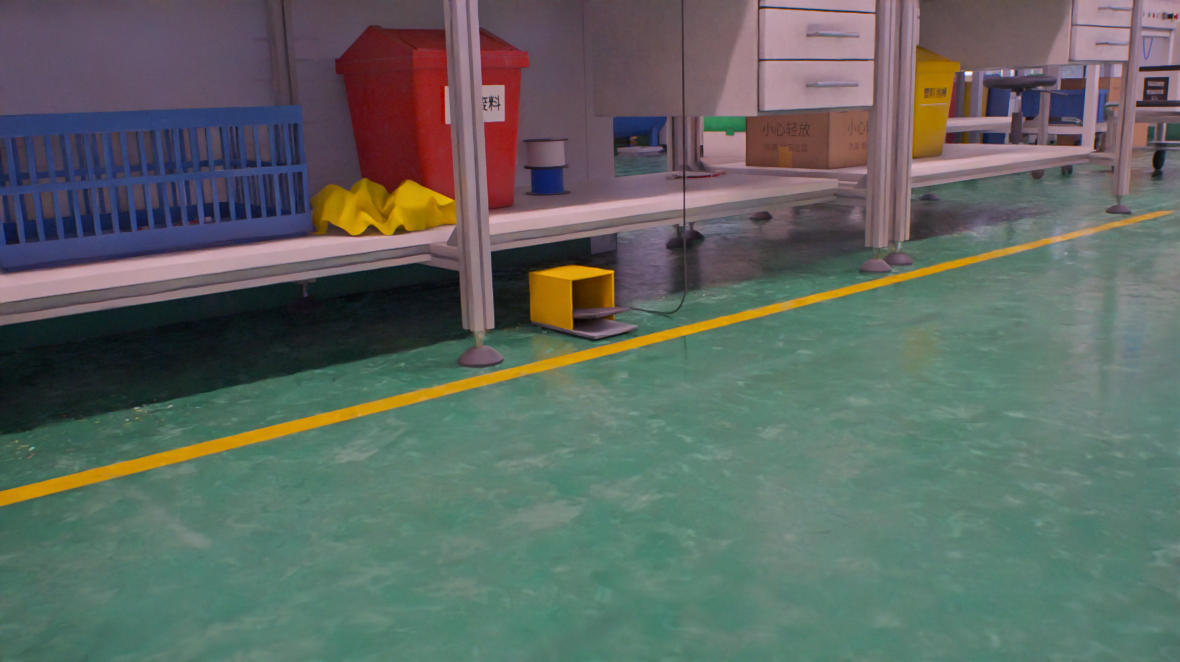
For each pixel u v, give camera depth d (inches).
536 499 44.91
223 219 76.42
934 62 121.03
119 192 79.47
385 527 42.43
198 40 81.66
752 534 40.70
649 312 82.35
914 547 39.08
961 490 44.41
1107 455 47.96
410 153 76.98
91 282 55.25
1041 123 231.73
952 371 62.83
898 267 99.23
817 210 147.12
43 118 56.65
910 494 44.17
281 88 82.79
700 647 32.53
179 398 62.10
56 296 54.37
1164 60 252.51
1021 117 190.68
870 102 92.84
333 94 90.03
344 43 89.98
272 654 32.85
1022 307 80.03
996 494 43.85
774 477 46.60
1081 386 58.92
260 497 46.06
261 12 84.68
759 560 38.43
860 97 91.72
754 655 31.97
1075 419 53.21
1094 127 229.37
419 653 32.68
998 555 38.18
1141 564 37.06
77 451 52.97
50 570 39.28
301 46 87.42
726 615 34.47
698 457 49.45
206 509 44.86
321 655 32.71
